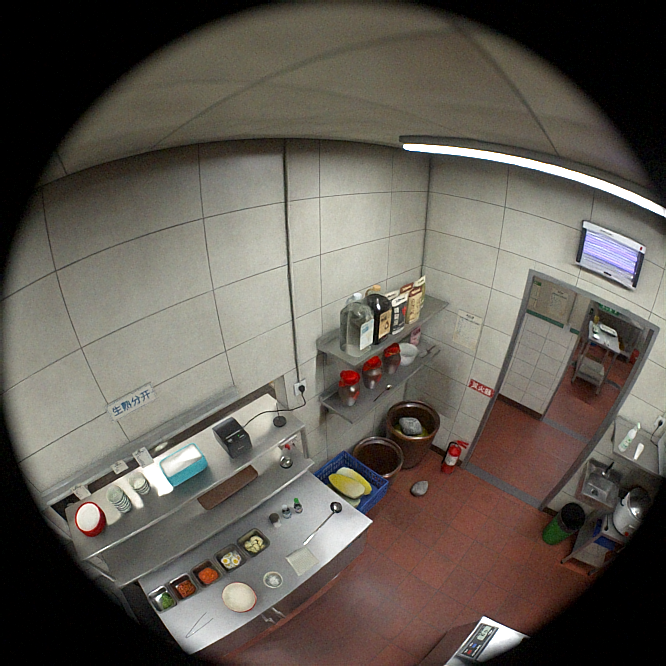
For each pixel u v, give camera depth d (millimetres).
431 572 1963
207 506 1548
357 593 1839
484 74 220
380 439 2676
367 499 2189
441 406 2806
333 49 203
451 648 1026
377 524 2412
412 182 1871
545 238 1596
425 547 2180
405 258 2155
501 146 755
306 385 1871
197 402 1310
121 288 871
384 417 2963
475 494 2606
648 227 1018
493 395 2345
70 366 784
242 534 1578
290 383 1755
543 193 1472
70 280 701
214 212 1038
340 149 1337
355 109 539
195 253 1052
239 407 3654
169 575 1226
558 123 315
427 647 1357
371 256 1859
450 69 230
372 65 251
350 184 1490
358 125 782
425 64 229
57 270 649
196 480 1353
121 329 921
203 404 1320
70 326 749
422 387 2888
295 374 1758
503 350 2144
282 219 1288
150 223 864
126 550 1156
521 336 3233
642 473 1405
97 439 938
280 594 1259
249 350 1443
